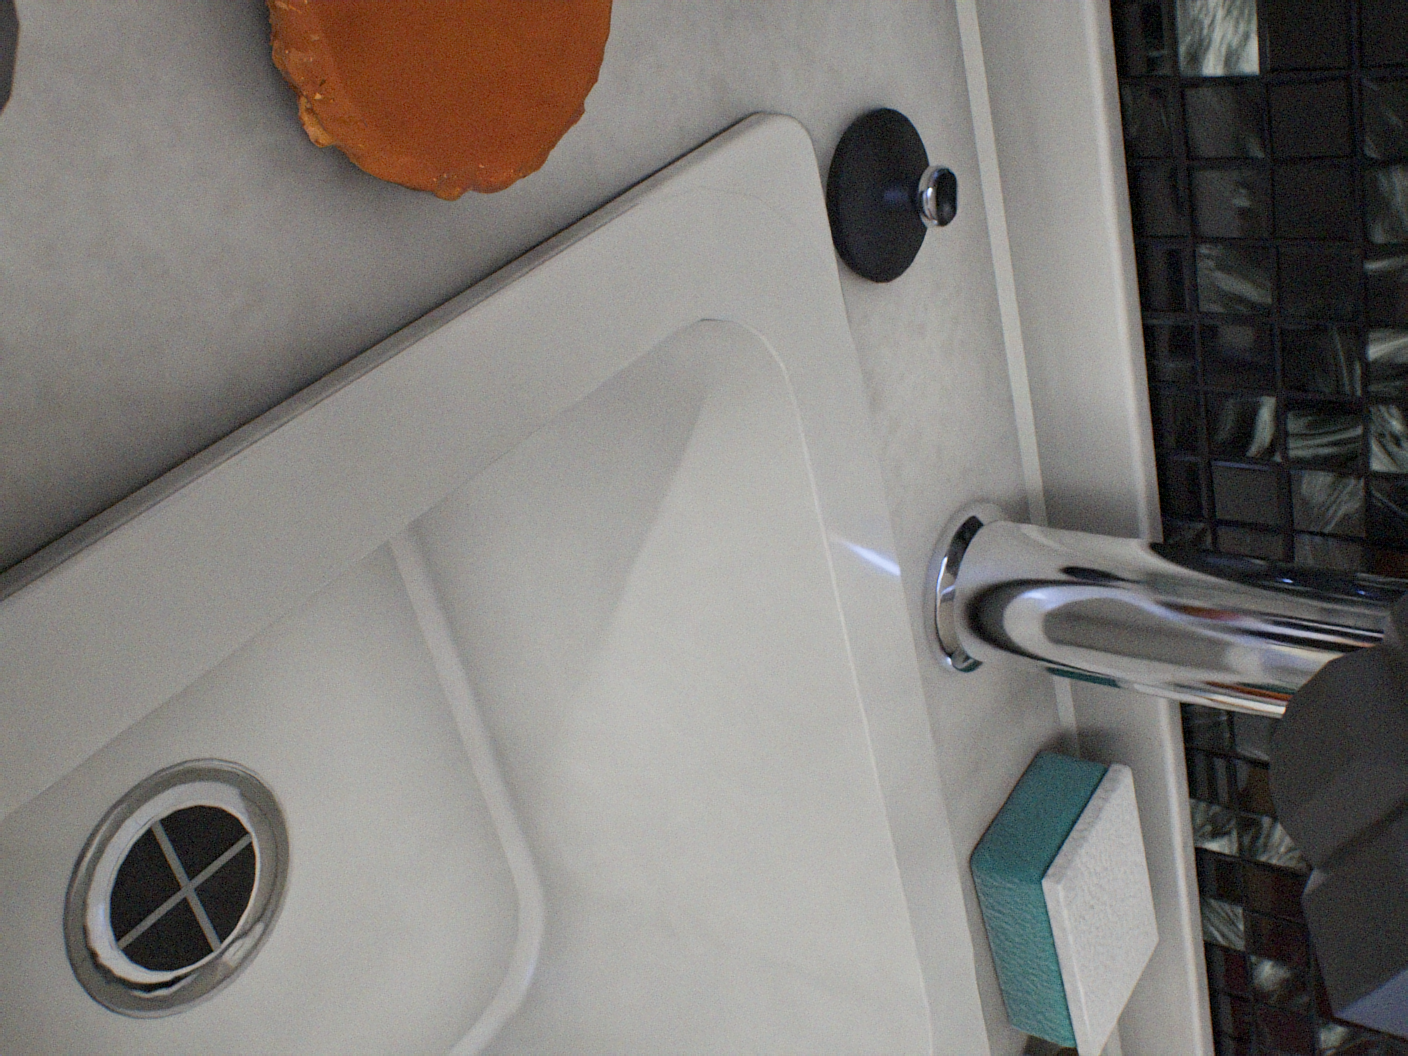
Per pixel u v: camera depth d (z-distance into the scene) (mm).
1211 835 600
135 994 456
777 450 413
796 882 505
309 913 505
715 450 425
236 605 273
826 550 423
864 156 419
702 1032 553
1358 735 80
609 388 432
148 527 257
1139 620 455
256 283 282
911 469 476
